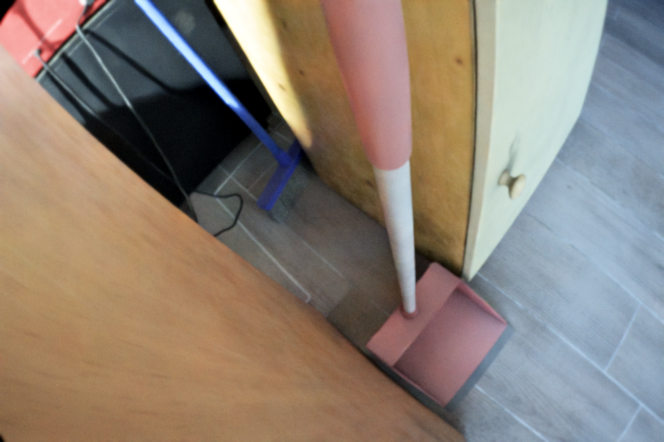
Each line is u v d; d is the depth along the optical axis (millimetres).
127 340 87
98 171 196
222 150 1033
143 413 65
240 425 99
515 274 753
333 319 821
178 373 97
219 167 1120
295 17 371
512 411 629
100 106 659
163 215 282
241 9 439
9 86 117
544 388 629
